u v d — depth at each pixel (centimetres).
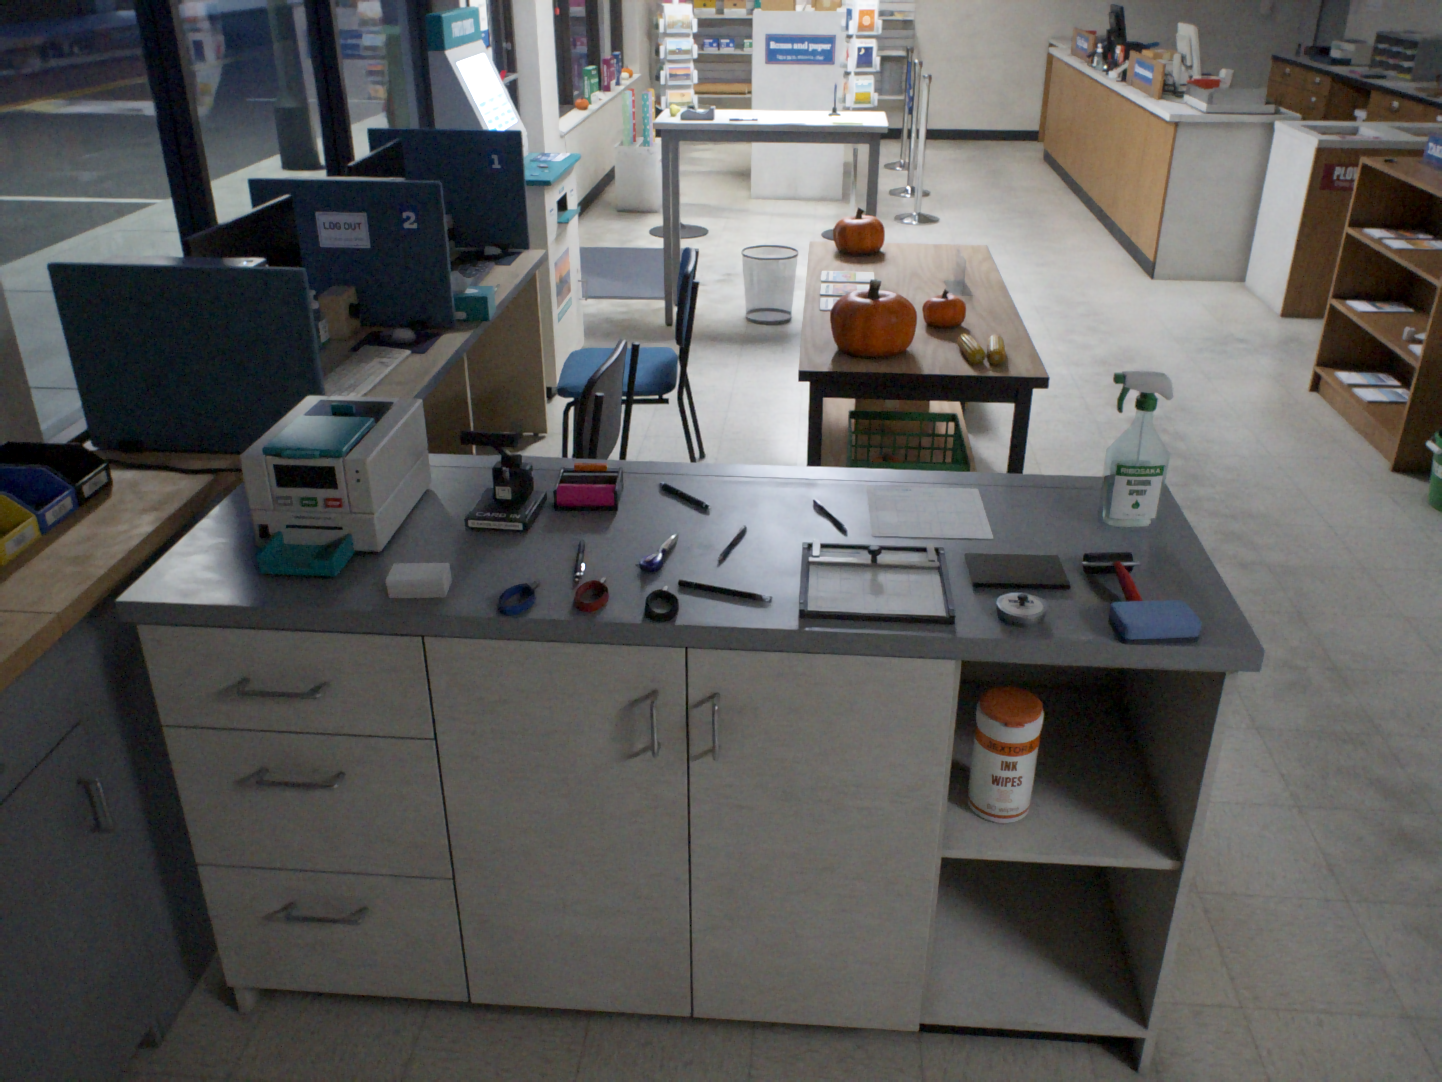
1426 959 238.6
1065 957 224.5
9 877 172.4
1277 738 303.7
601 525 206.9
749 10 1130.2
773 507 213.7
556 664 182.6
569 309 535.8
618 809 194.1
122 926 201.6
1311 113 921.9
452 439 377.3
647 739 187.5
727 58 1149.3
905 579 188.0
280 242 325.9
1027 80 1139.4
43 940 180.7
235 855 204.9
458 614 179.9
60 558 195.4
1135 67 768.8
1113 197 800.0
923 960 203.5
